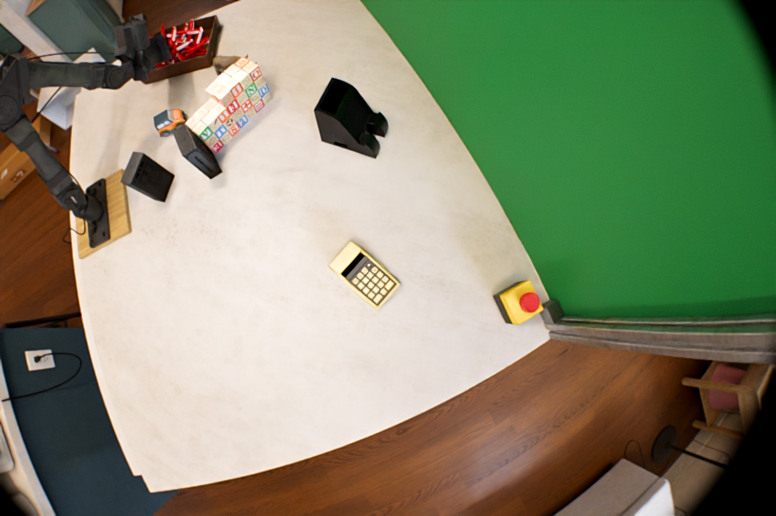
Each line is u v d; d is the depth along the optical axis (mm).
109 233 592
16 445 391
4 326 748
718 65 133
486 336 543
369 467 1163
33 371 599
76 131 712
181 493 1093
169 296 572
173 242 605
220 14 815
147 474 456
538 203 491
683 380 1148
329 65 729
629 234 315
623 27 210
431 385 520
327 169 645
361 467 1163
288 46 755
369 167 645
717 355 176
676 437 1038
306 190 632
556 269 504
